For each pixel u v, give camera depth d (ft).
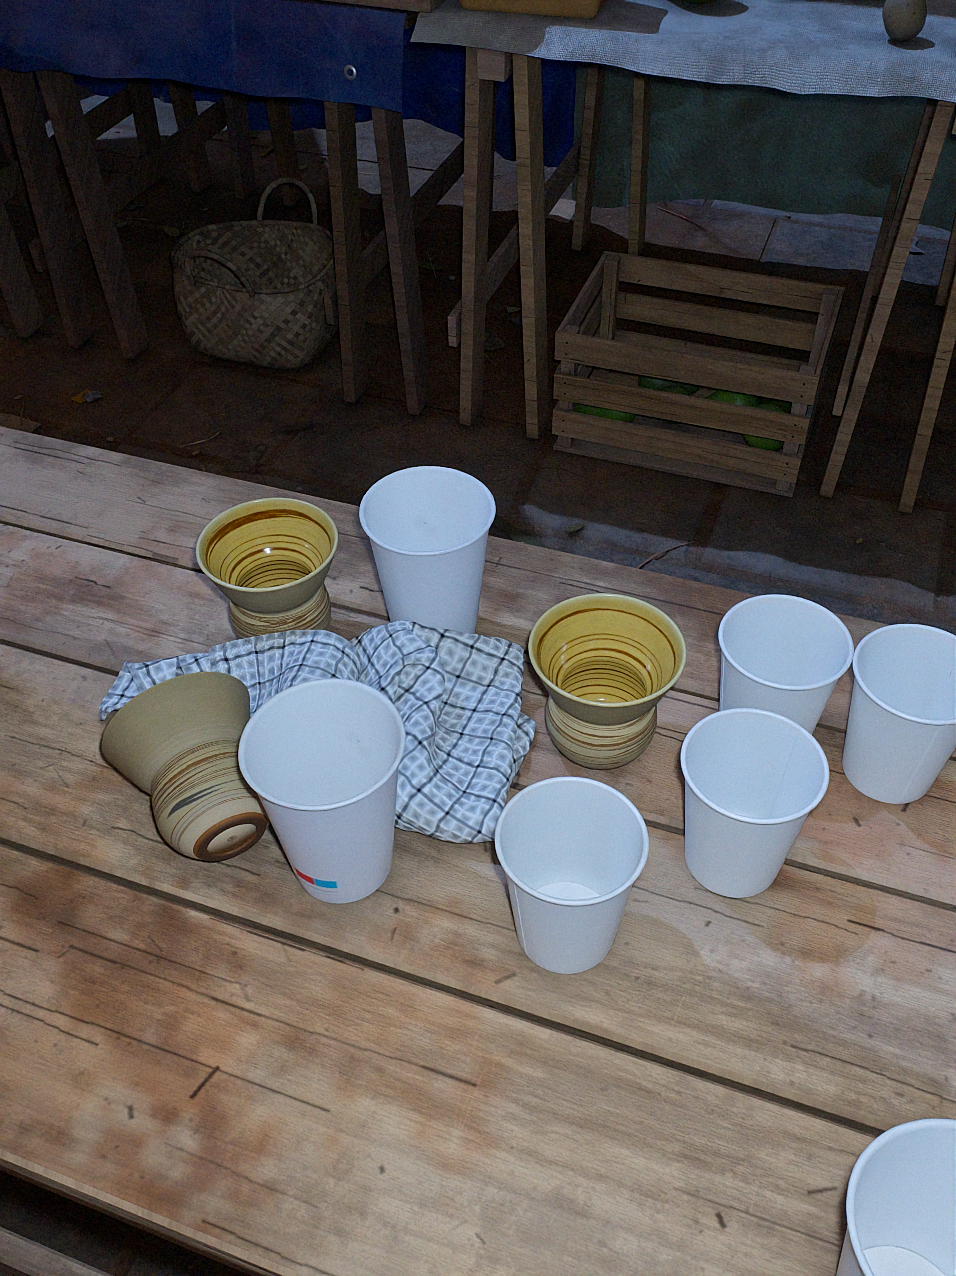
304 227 8.194
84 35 6.336
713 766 2.253
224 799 2.170
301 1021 2.080
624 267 7.430
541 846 2.167
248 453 7.382
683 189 8.941
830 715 2.557
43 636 2.776
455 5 5.809
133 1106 1.978
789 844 2.123
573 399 7.016
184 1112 1.969
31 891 2.282
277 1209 1.857
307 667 2.410
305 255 8.384
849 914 2.208
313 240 8.257
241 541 2.656
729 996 2.096
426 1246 1.814
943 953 2.147
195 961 2.168
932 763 2.268
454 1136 1.932
